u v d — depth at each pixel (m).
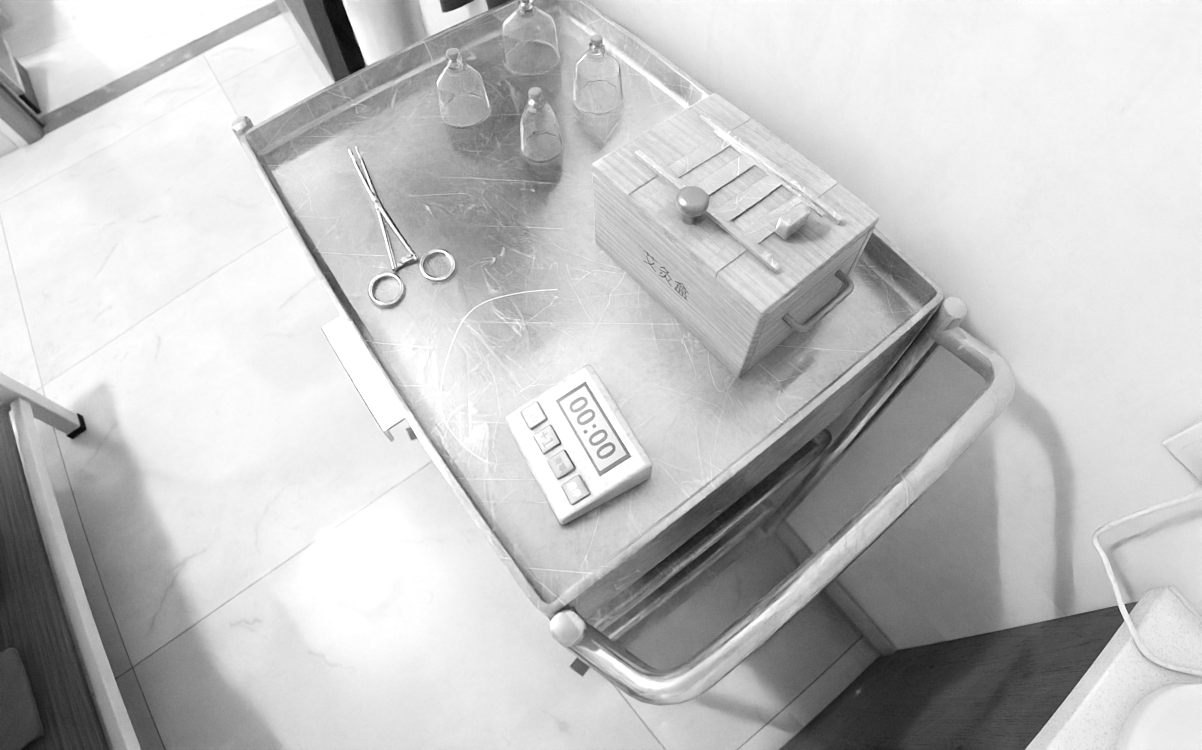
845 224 0.443
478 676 1.123
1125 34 0.306
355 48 1.836
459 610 1.177
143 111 1.835
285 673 1.110
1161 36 0.293
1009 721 0.530
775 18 0.521
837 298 0.459
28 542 0.997
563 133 0.612
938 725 0.648
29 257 1.564
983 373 0.464
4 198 1.671
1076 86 0.345
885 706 0.846
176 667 1.102
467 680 1.119
